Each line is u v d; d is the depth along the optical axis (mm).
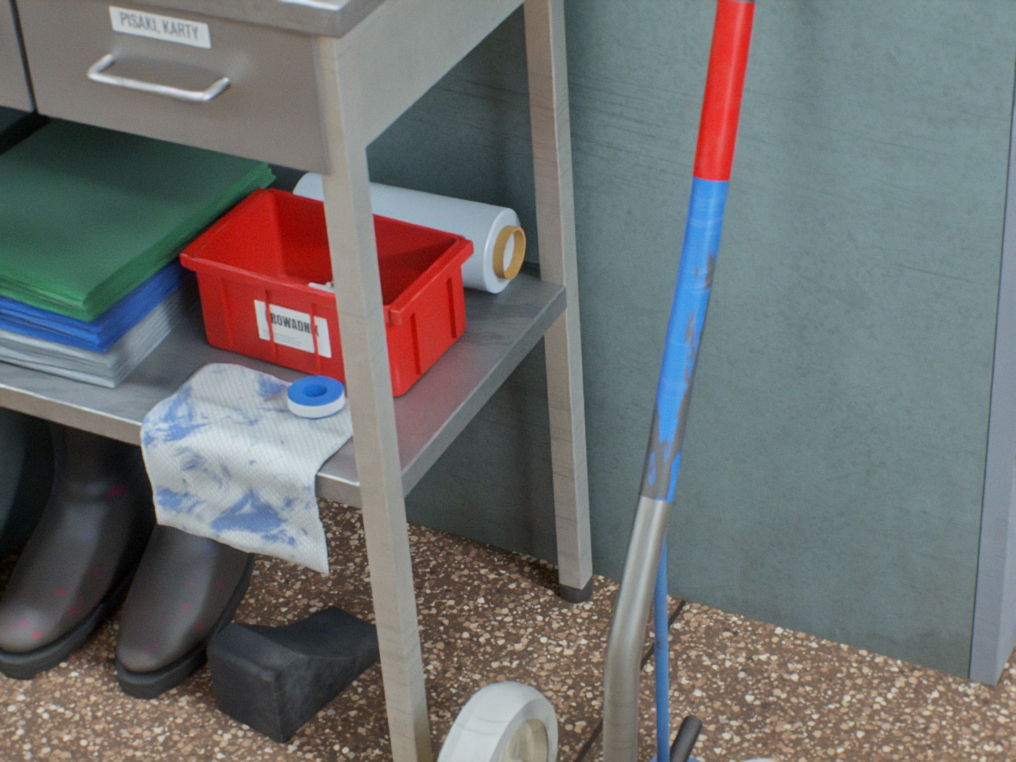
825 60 2152
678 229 2344
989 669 2475
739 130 2241
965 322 2241
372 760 2450
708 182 2037
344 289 1996
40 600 2582
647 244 2373
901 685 2496
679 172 2303
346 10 1814
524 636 2599
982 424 2299
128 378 2294
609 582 2667
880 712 2464
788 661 2538
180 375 2293
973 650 2470
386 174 2489
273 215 2378
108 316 2255
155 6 1911
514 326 2329
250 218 2346
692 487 2532
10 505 2755
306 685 2476
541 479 2636
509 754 2262
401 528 2162
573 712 2492
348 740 2477
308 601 2671
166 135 1989
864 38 2119
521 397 2579
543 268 2387
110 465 2612
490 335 2318
